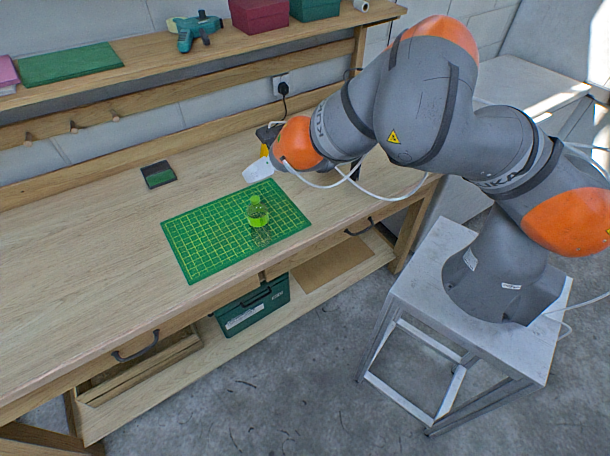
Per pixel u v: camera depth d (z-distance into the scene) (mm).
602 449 1465
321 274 1844
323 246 1231
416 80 422
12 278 984
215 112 1413
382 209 1309
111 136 1238
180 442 1465
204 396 1588
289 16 1190
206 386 1618
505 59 2156
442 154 452
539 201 562
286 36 1066
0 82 789
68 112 1070
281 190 1244
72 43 998
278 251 1061
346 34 1529
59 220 1137
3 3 866
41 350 845
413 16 1686
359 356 1722
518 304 834
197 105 1348
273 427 1507
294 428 1505
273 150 858
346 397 1593
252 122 1504
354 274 1846
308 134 748
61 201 1198
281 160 796
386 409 1560
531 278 766
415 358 1718
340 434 1492
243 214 1161
